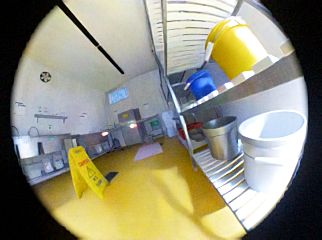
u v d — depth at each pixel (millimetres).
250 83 55
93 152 1814
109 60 1774
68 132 1123
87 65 1524
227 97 111
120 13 656
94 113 2470
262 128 151
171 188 438
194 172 541
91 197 291
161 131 2383
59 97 1023
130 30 1180
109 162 1295
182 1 103
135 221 159
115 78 2833
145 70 3103
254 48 59
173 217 177
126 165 1074
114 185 547
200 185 365
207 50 173
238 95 83
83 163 438
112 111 3241
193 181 436
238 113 429
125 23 944
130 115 2370
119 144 2784
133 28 1152
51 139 468
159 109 3023
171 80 1315
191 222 117
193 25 214
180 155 987
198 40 326
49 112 686
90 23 535
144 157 1271
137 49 1886
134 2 503
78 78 1708
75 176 320
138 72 3074
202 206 193
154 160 1077
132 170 880
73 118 1458
